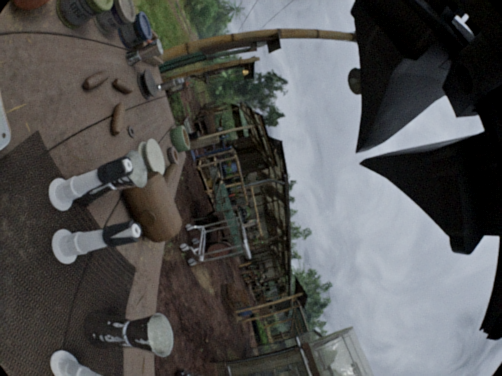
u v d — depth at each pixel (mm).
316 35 1092
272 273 15686
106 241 114
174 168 499
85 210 166
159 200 266
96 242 114
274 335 11357
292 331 11638
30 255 70
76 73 149
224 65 2994
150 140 368
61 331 66
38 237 86
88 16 107
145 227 268
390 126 65
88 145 189
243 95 18151
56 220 116
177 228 300
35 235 82
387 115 54
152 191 256
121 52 281
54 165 123
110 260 188
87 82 165
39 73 79
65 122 141
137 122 363
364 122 68
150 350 98
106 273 171
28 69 59
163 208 272
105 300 148
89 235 115
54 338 53
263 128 6573
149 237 278
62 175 134
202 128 6469
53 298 78
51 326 58
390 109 50
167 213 280
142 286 238
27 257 66
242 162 8481
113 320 115
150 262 290
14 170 65
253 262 13865
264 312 4764
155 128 477
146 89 403
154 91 437
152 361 164
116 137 268
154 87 440
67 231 126
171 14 4167
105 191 166
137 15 245
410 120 62
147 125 421
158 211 267
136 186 171
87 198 159
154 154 379
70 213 139
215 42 1032
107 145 238
